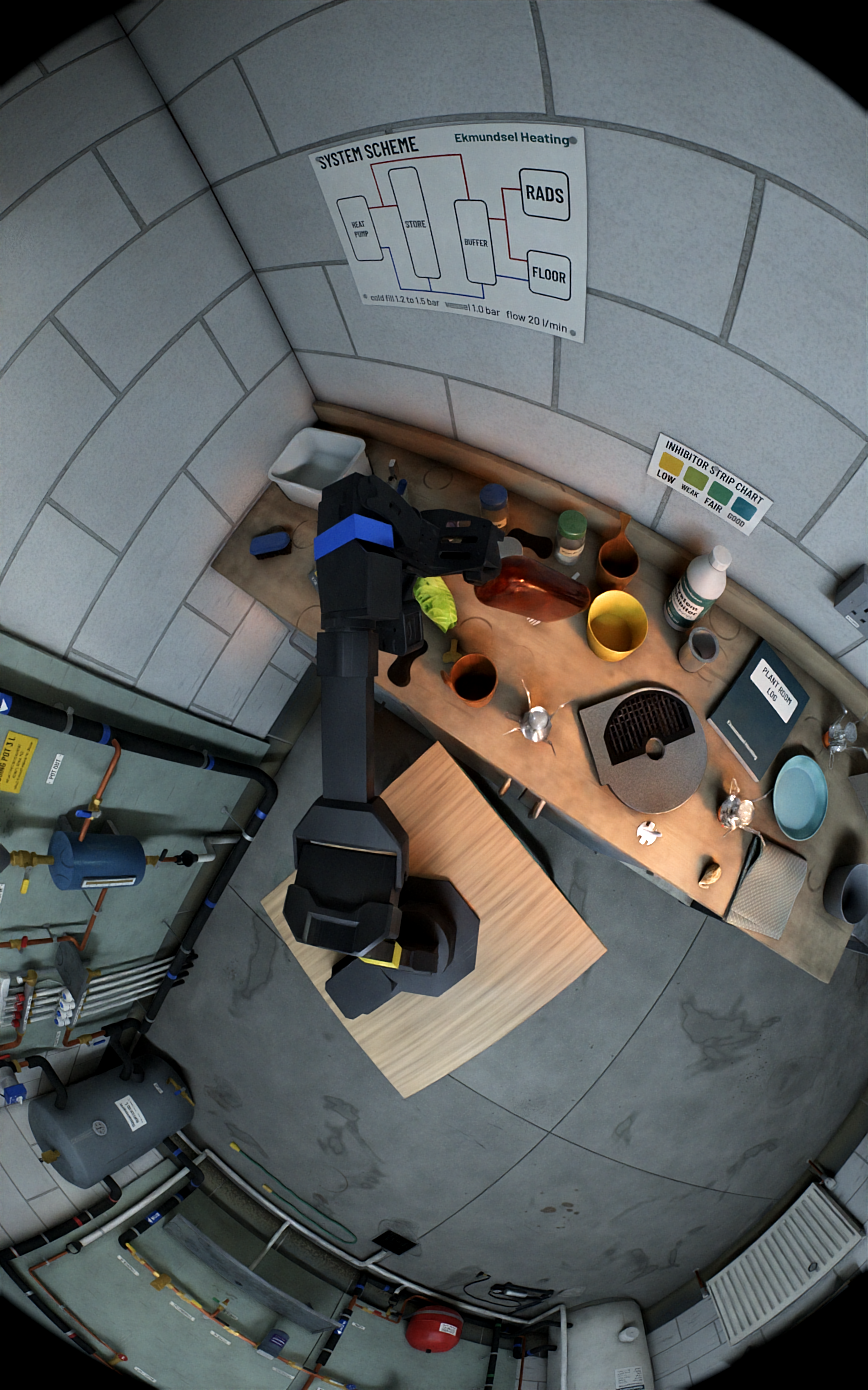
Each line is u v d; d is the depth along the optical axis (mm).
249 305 645
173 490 769
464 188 307
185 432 716
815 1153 611
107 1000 1089
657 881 1234
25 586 558
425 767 755
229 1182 1196
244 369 741
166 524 798
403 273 486
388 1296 783
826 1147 587
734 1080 983
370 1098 1300
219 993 1539
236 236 511
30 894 761
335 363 789
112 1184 650
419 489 884
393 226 405
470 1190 1076
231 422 798
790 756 581
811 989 1001
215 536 937
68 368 428
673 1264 591
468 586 797
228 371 712
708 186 157
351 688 333
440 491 871
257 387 798
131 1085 1124
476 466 830
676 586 633
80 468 557
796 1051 924
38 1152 591
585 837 986
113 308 427
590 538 772
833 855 506
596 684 700
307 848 353
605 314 389
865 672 489
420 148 265
